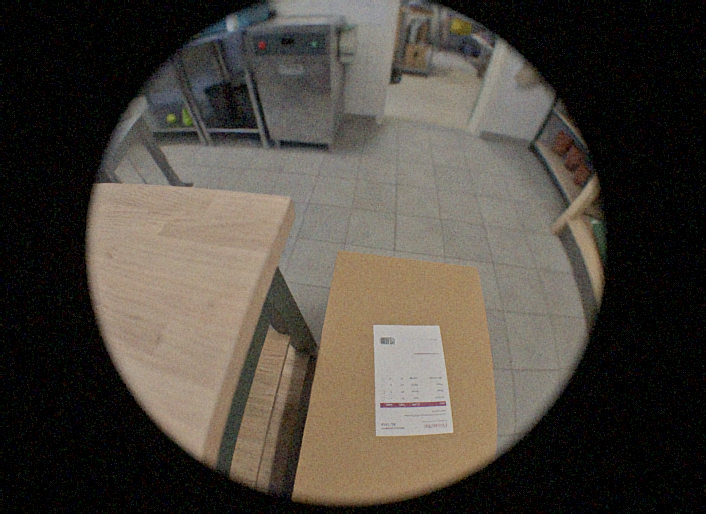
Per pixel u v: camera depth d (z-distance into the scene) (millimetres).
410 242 1378
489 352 459
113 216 293
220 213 295
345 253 598
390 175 1733
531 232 1444
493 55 1659
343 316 504
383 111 2076
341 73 1664
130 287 231
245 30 1196
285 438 703
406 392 419
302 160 1825
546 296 1178
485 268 1281
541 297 1175
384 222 1465
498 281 1234
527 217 1520
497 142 2084
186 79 1441
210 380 185
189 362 192
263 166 1779
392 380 431
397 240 1385
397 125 2179
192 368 189
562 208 1592
